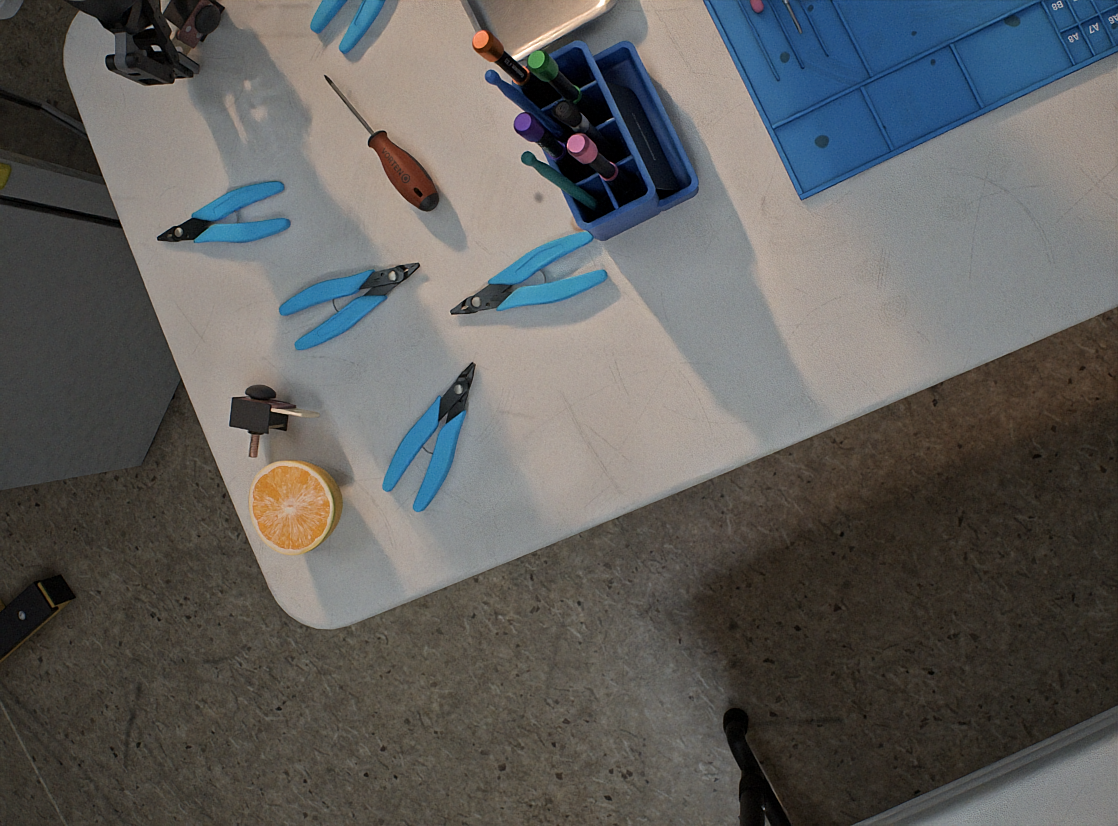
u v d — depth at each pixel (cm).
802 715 128.8
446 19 69.3
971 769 124.4
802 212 65.0
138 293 122.0
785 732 129.4
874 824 69.6
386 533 73.1
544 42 66.3
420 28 69.8
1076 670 120.7
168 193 75.2
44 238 100.5
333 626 74.8
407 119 70.5
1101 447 118.2
